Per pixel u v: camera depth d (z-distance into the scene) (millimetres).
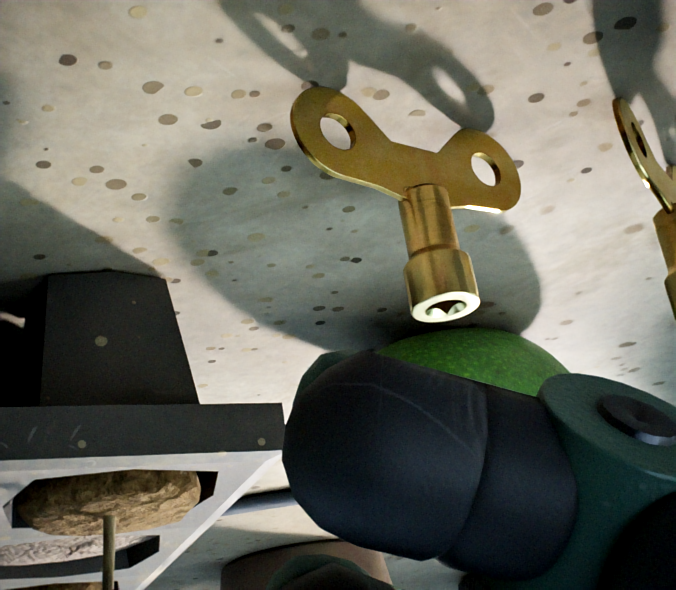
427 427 61
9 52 178
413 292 193
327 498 61
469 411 62
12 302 261
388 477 60
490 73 205
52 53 180
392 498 60
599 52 204
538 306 317
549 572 64
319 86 200
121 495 230
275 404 236
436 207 198
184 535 287
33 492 232
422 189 199
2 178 211
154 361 245
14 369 299
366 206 245
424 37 191
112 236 239
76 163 211
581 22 194
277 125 209
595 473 61
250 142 213
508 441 62
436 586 789
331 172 192
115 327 244
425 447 60
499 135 226
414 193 199
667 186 227
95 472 224
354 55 193
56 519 240
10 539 261
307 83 198
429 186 200
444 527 61
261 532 535
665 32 201
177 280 264
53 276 249
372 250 266
